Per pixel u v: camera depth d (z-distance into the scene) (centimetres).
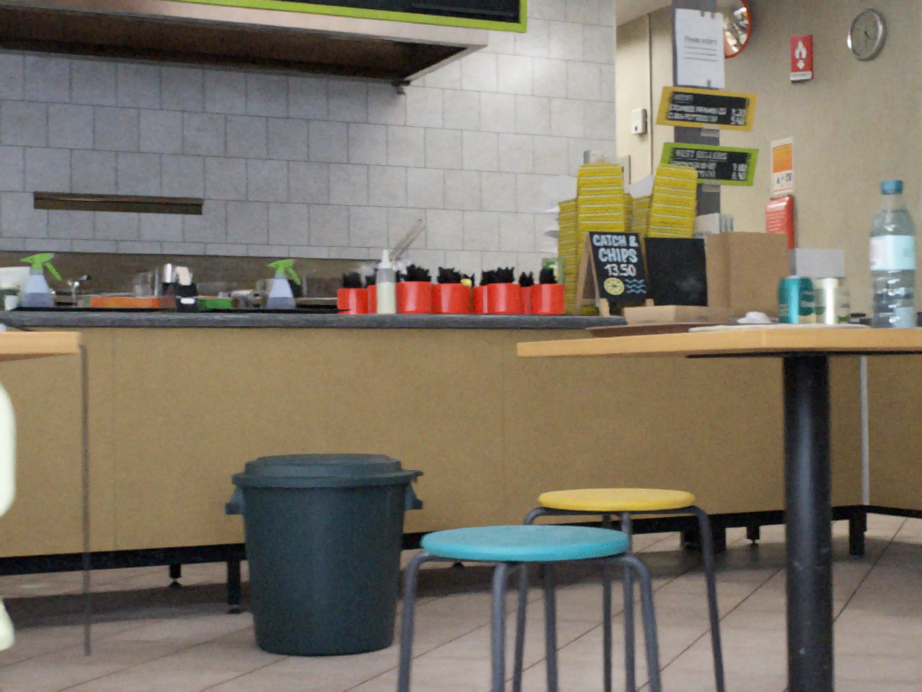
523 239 758.7
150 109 676.6
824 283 267.4
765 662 349.0
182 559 423.4
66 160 659.6
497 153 753.4
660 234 537.9
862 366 526.0
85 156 663.3
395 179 728.6
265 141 700.1
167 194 679.1
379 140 725.4
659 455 488.7
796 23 809.3
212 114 689.2
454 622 413.2
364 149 721.9
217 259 686.7
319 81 712.6
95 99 665.8
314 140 710.8
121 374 412.6
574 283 524.2
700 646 371.2
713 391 498.7
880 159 749.2
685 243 534.1
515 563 205.1
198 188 685.5
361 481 361.2
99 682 335.1
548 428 470.9
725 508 499.7
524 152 760.2
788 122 816.0
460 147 744.4
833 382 520.9
